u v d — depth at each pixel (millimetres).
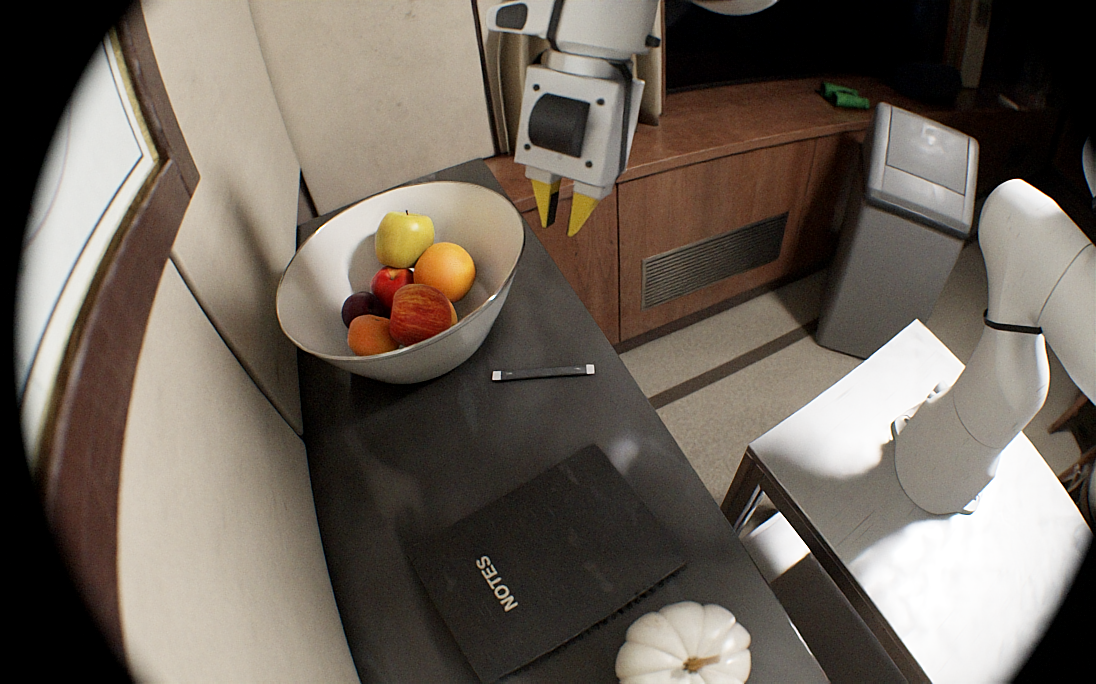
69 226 147
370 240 646
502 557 421
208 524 246
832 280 1543
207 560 225
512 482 483
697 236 1391
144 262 213
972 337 1577
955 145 1010
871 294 1367
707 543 426
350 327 528
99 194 180
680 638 314
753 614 374
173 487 222
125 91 207
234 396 367
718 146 1177
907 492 513
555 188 440
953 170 1025
